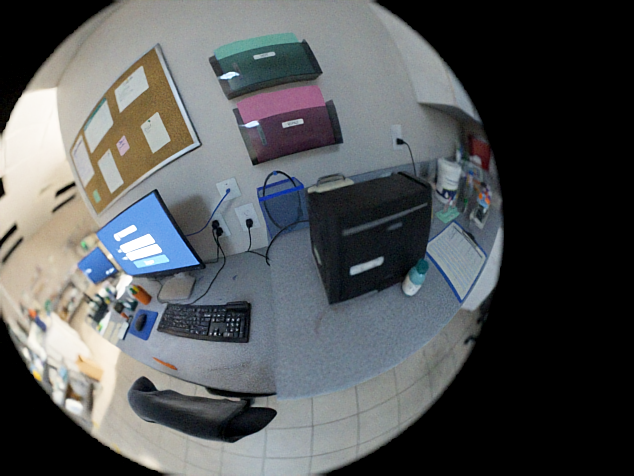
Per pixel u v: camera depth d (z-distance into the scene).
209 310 0.512
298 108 0.374
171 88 0.351
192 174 0.566
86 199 0.641
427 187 0.131
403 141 0.331
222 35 0.227
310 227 0.329
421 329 0.092
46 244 1.582
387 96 0.266
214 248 0.777
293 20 0.149
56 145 0.604
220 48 0.255
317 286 0.318
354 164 0.486
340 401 0.322
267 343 0.358
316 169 0.523
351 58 0.215
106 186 0.581
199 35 0.218
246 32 0.218
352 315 0.220
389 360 0.098
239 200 0.621
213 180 0.578
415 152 0.363
